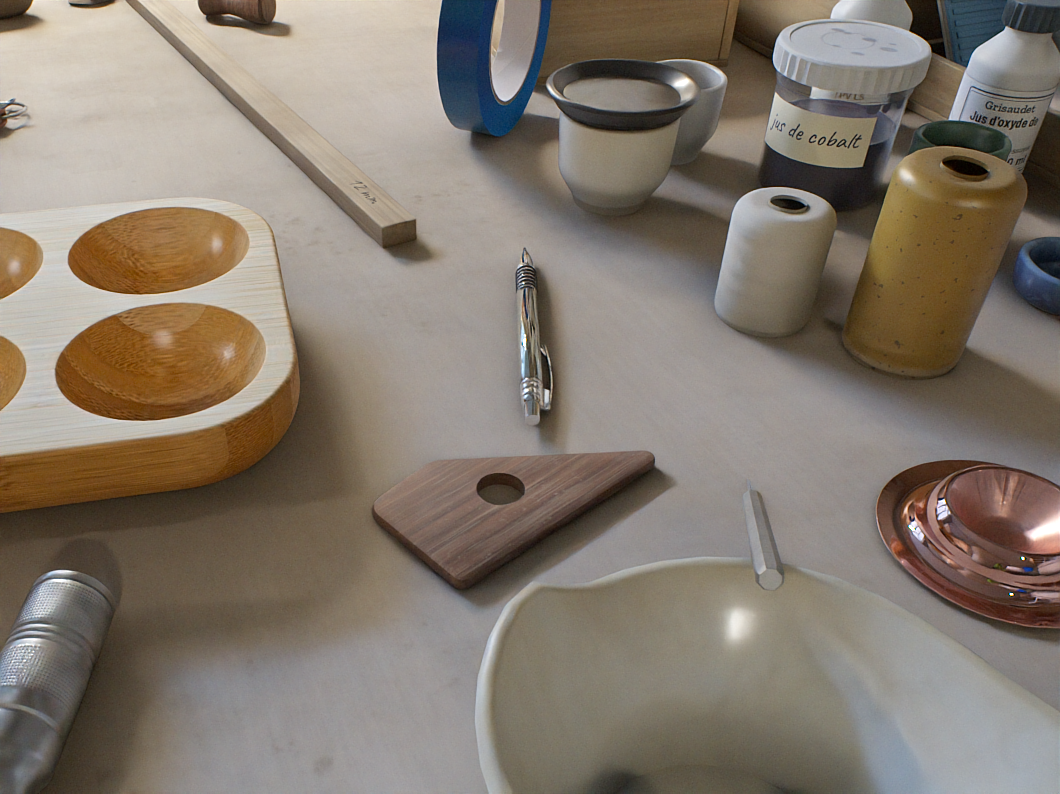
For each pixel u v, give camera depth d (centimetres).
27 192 57.6
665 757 28.7
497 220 54.7
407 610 34.2
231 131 63.7
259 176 58.9
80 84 69.8
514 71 63.5
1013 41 52.5
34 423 35.7
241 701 31.5
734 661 27.2
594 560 35.9
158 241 48.3
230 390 41.1
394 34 76.8
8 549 36.5
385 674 32.3
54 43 75.9
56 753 28.6
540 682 24.2
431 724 30.8
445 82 57.3
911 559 35.7
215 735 30.6
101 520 37.6
